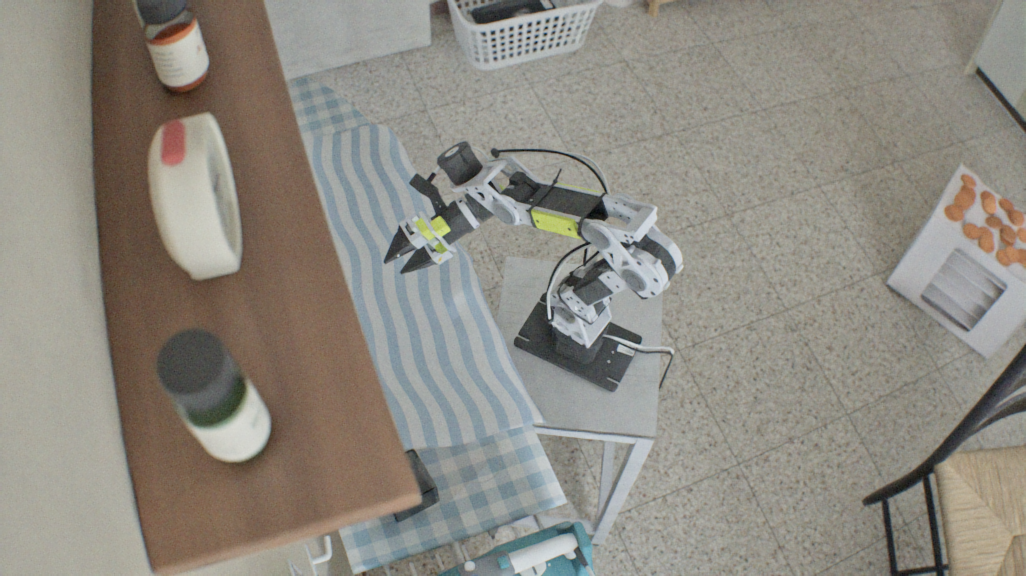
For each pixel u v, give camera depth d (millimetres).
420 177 1392
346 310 523
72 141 538
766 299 2587
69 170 514
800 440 2325
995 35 2984
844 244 2716
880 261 2683
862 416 2368
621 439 1492
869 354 2485
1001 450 1806
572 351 1510
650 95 3060
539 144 2906
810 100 3092
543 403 1494
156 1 546
